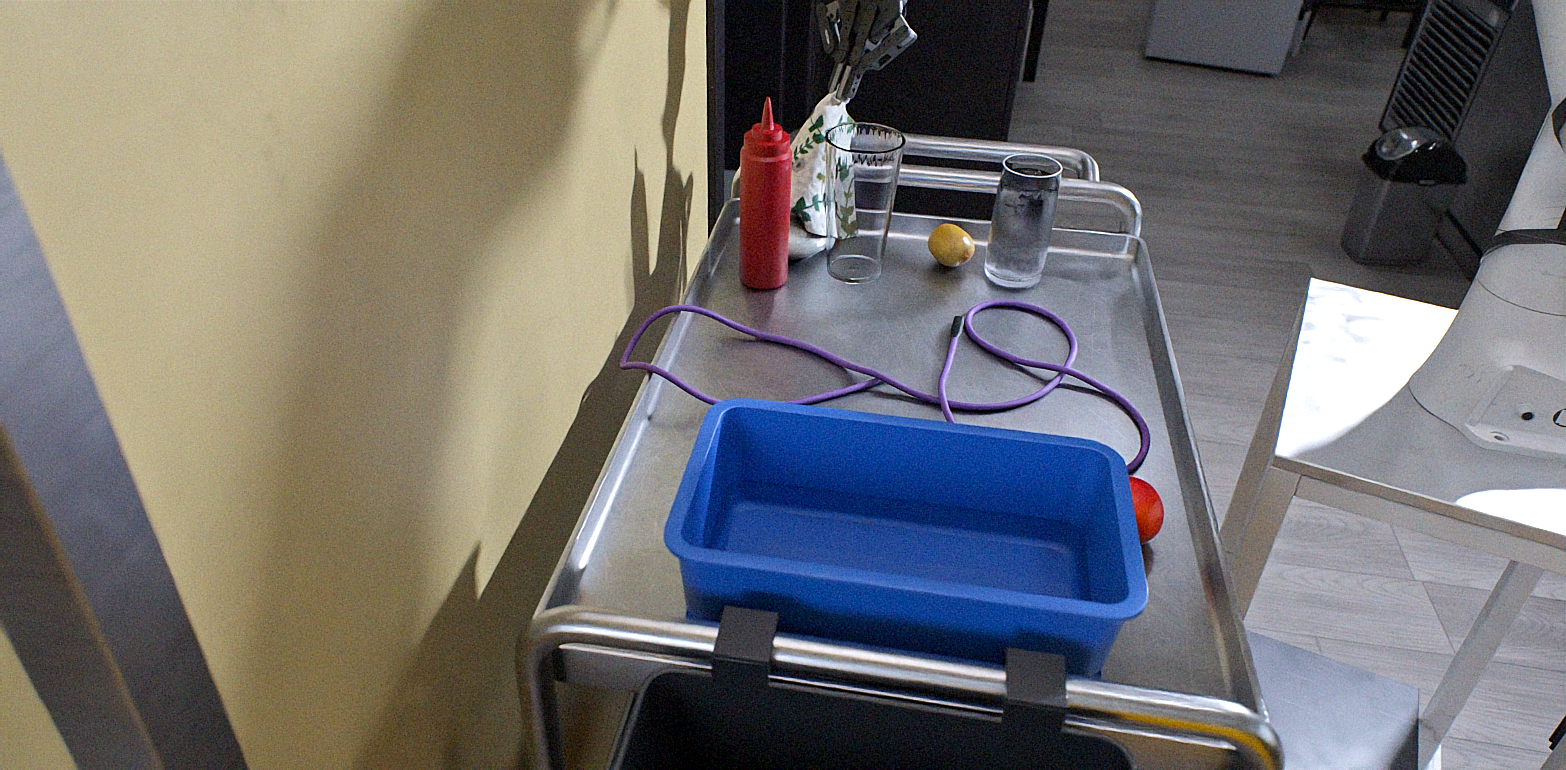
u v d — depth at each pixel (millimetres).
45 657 437
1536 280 1074
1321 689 1584
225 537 497
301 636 574
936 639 730
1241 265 3173
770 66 2435
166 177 431
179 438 457
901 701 728
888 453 849
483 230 745
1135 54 4718
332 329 567
